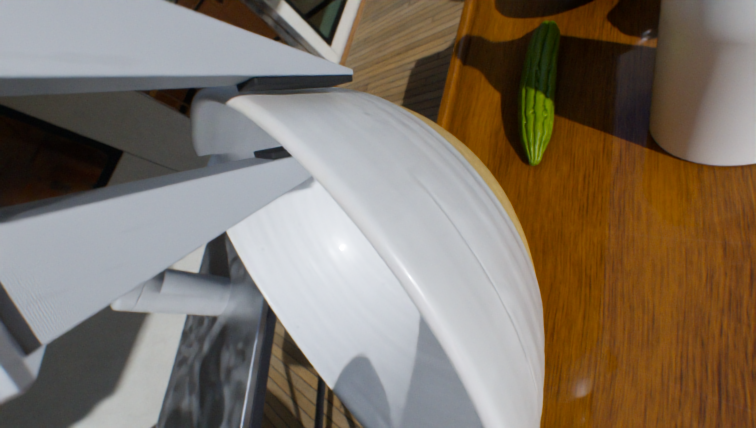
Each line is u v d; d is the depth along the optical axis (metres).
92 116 1.244
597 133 0.281
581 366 0.230
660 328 0.209
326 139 0.071
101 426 1.309
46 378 1.176
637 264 0.229
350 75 0.087
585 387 0.225
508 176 0.326
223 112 0.130
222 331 0.622
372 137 0.079
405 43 1.776
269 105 0.078
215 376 0.578
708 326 0.195
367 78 1.924
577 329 0.240
